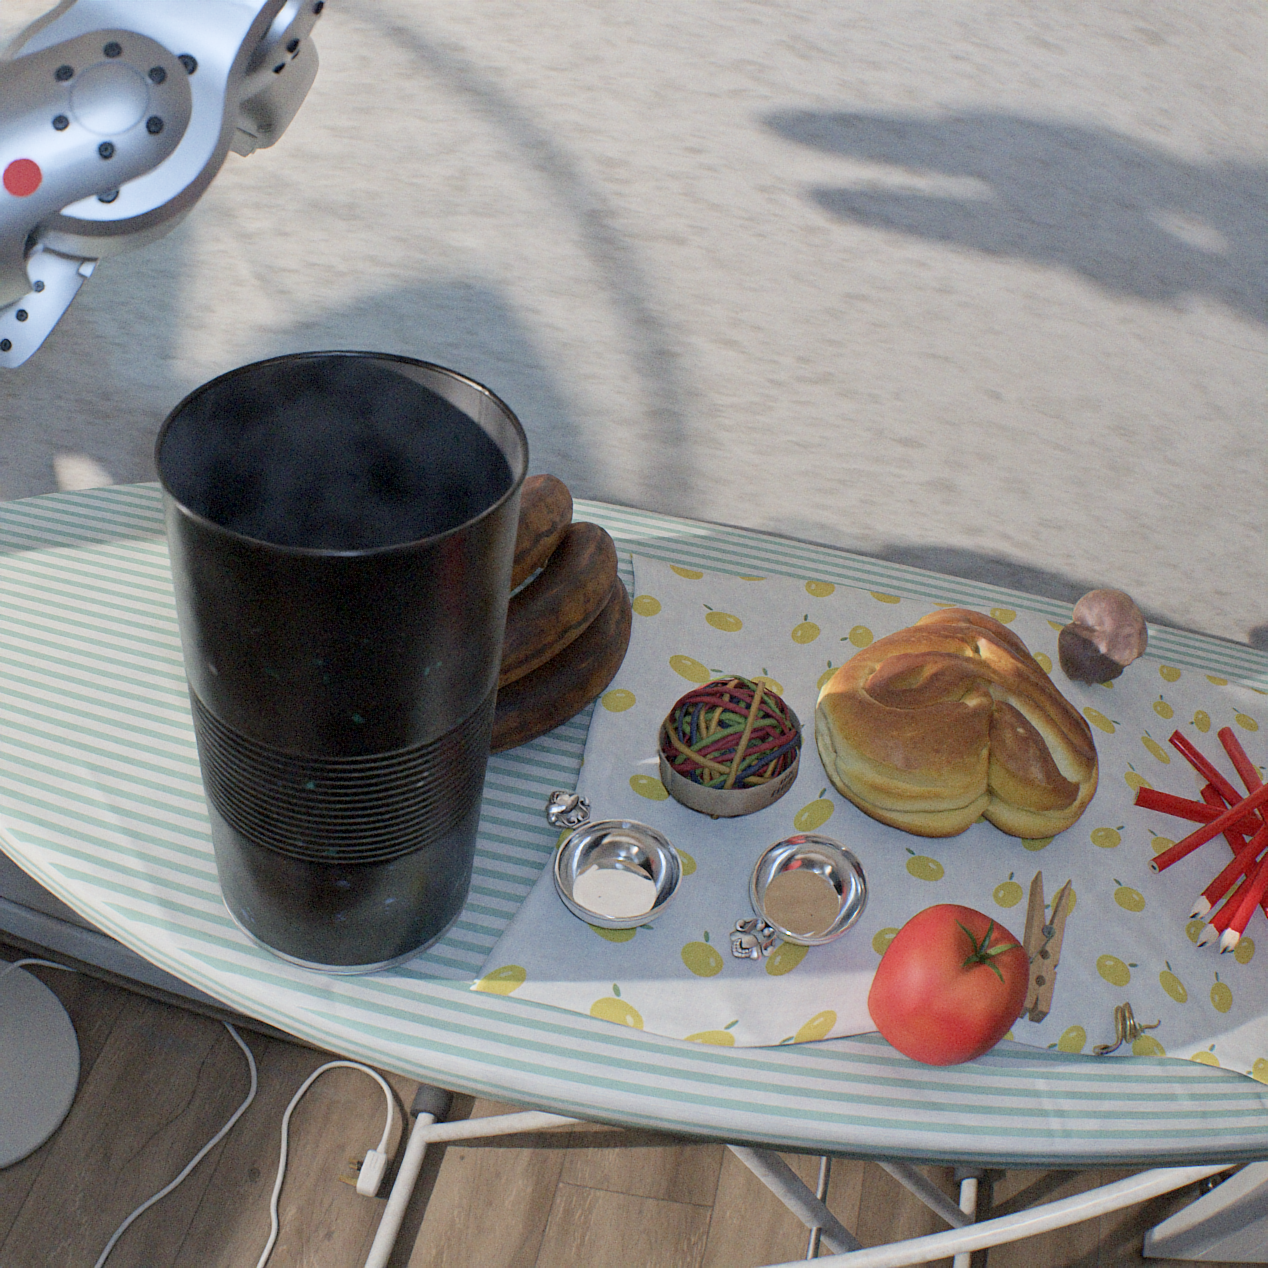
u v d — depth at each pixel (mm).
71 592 547
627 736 475
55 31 203
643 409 622
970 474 574
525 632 438
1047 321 501
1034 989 346
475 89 533
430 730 305
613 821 417
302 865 338
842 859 400
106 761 460
